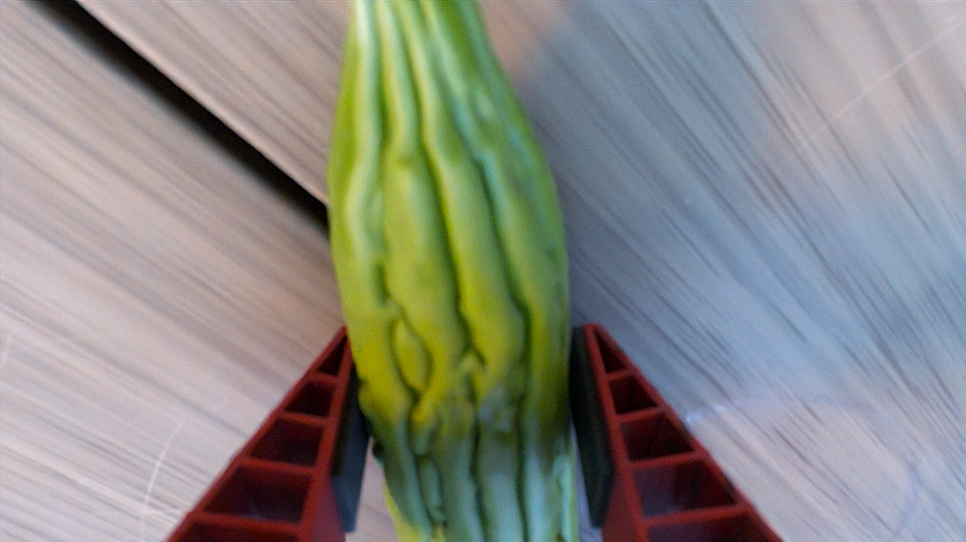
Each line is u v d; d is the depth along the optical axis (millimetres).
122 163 102
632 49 100
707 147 110
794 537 168
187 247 110
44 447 129
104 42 96
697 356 133
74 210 105
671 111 106
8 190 102
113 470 134
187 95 105
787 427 147
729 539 86
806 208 118
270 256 112
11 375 120
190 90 98
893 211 120
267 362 124
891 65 105
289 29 94
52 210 104
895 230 122
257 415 130
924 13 102
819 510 163
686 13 98
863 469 157
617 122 106
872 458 155
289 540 80
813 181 115
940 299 132
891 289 129
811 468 155
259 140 102
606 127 106
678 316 128
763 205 117
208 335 119
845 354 137
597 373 104
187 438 131
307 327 120
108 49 96
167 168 103
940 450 156
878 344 136
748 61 103
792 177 114
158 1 91
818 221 119
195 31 93
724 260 122
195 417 129
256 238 110
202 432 131
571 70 101
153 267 111
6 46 92
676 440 95
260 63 96
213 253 111
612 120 106
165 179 104
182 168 103
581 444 106
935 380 143
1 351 117
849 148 112
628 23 98
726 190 114
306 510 81
